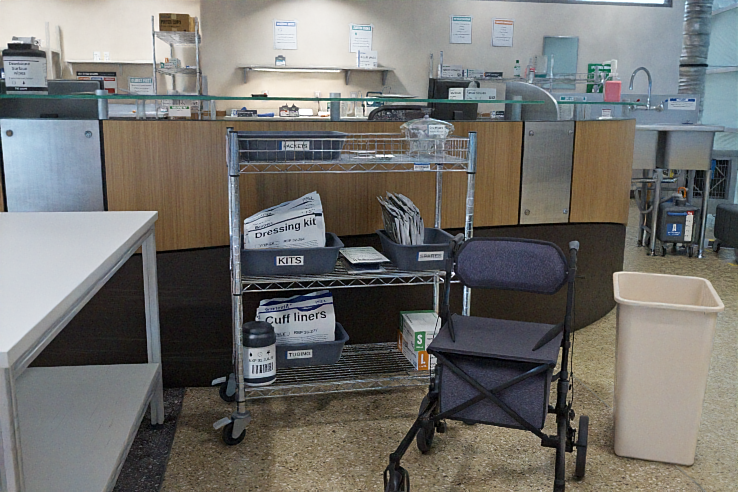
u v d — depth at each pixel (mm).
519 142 2938
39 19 8444
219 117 7432
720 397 2655
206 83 7347
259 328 2225
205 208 2566
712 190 6460
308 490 1991
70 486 1559
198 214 2567
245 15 7279
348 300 2748
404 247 2283
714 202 6470
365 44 7514
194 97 2430
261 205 2593
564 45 7837
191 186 2545
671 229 5062
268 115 7015
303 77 7486
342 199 2659
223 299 2644
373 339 2811
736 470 2123
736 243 4895
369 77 7591
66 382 2132
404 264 2313
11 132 2505
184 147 2517
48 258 1566
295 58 7437
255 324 2259
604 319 3609
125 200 2541
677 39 8033
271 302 2395
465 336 1899
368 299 2772
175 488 1992
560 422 1877
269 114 7016
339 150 2147
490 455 2200
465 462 2156
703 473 2104
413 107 4001
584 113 5287
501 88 7832
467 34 7659
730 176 6414
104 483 1574
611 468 2128
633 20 7913
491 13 7658
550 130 3032
